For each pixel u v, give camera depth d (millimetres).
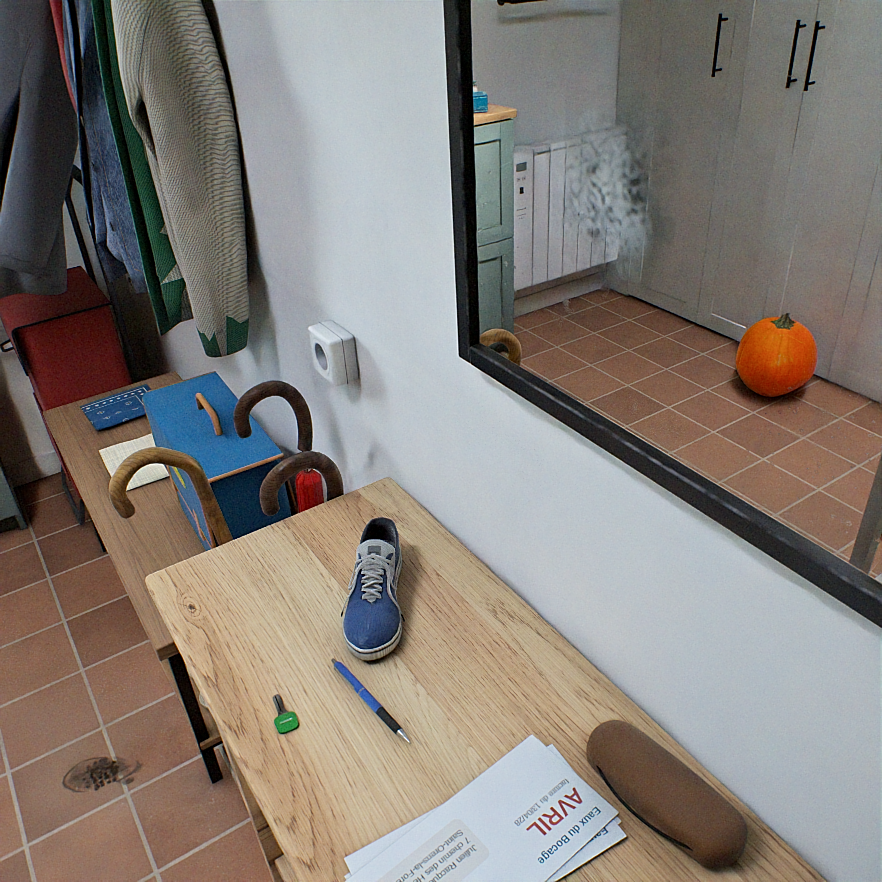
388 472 1208
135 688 1875
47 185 1737
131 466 1080
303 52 973
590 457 763
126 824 1588
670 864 675
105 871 1509
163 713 1812
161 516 1684
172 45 1159
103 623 2057
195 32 1155
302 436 1280
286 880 1281
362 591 906
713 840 653
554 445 807
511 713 812
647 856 682
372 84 863
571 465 794
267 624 931
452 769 762
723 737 737
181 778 1670
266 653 894
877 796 600
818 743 635
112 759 1716
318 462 1076
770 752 688
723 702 719
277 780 760
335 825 719
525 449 856
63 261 1882
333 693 843
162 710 1819
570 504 819
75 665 1942
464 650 884
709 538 661
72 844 1557
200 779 1667
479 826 707
